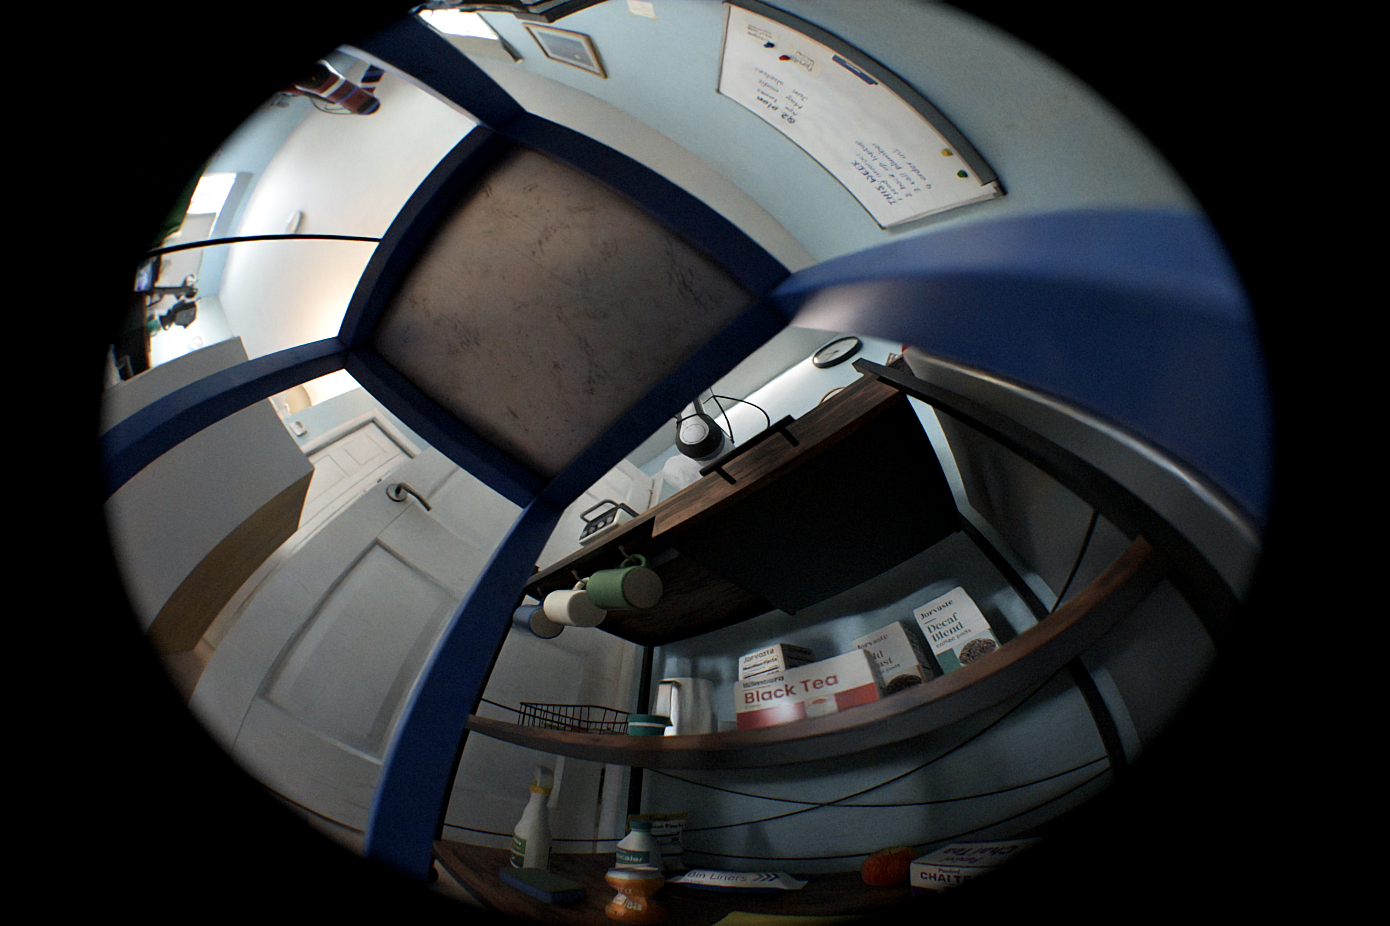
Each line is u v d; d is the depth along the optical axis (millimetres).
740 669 364
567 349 285
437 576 615
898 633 328
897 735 85
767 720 202
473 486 912
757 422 1618
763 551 462
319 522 1018
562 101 906
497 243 225
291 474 444
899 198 607
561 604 465
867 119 360
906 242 77
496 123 121
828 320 153
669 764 133
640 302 263
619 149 1193
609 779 404
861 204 777
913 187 516
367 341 260
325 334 1664
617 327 275
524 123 132
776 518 426
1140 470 75
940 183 425
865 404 349
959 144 245
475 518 840
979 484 399
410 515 663
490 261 235
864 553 472
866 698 176
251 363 115
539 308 263
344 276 1423
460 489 862
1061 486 181
